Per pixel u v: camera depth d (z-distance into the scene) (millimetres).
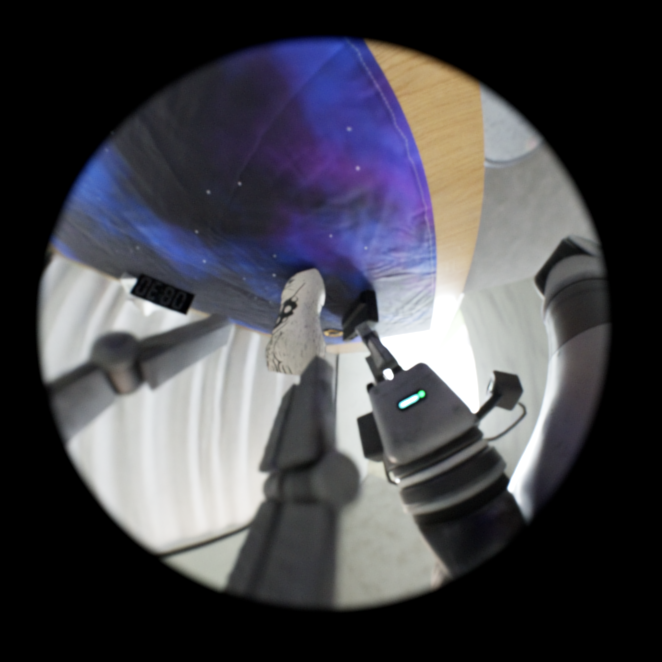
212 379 396
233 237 121
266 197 84
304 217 106
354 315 256
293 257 159
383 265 159
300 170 65
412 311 271
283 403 64
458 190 52
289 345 116
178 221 82
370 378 1642
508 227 315
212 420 341
